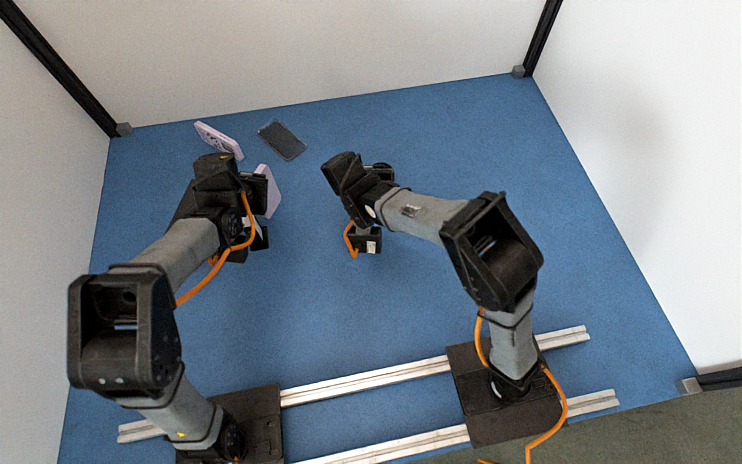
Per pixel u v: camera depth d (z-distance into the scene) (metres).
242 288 0.883
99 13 0.834
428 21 1.008
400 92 1.178
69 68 0.920
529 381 0.634
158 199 0.997
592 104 0.964
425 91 1.180
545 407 0.733
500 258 0.460
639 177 0.857
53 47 0.876
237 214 0.647
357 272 0.902
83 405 0.768
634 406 0.767
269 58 1.008
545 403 0.736
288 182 1.022
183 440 0.542
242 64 1.007
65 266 0.833
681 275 0.793
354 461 0.697
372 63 1.086
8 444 0.635
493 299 0.452
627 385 0.786
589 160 1.013
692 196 0.736
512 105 1.153
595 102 0.952
